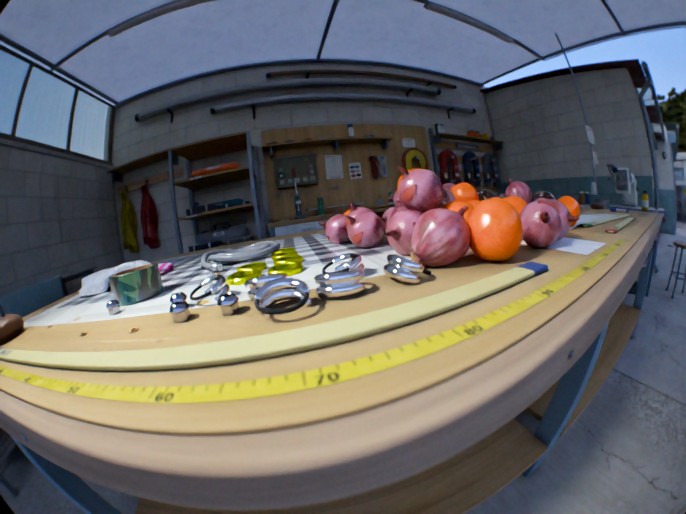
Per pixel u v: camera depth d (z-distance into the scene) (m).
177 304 0.200
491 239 0.250
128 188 2.052
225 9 1.126
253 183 2.038
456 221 0.263
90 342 0.140
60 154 0.960
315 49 2.172
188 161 2.226
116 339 0.155
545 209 0.274
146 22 0.827
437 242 0.265
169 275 0.467
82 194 1.398
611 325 0.688
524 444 0.402
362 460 0.069
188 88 2.066
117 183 1.999
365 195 2.873
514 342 0.116
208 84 2.135
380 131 2.790
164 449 0.059
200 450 0.064
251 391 0.106
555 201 0.311
